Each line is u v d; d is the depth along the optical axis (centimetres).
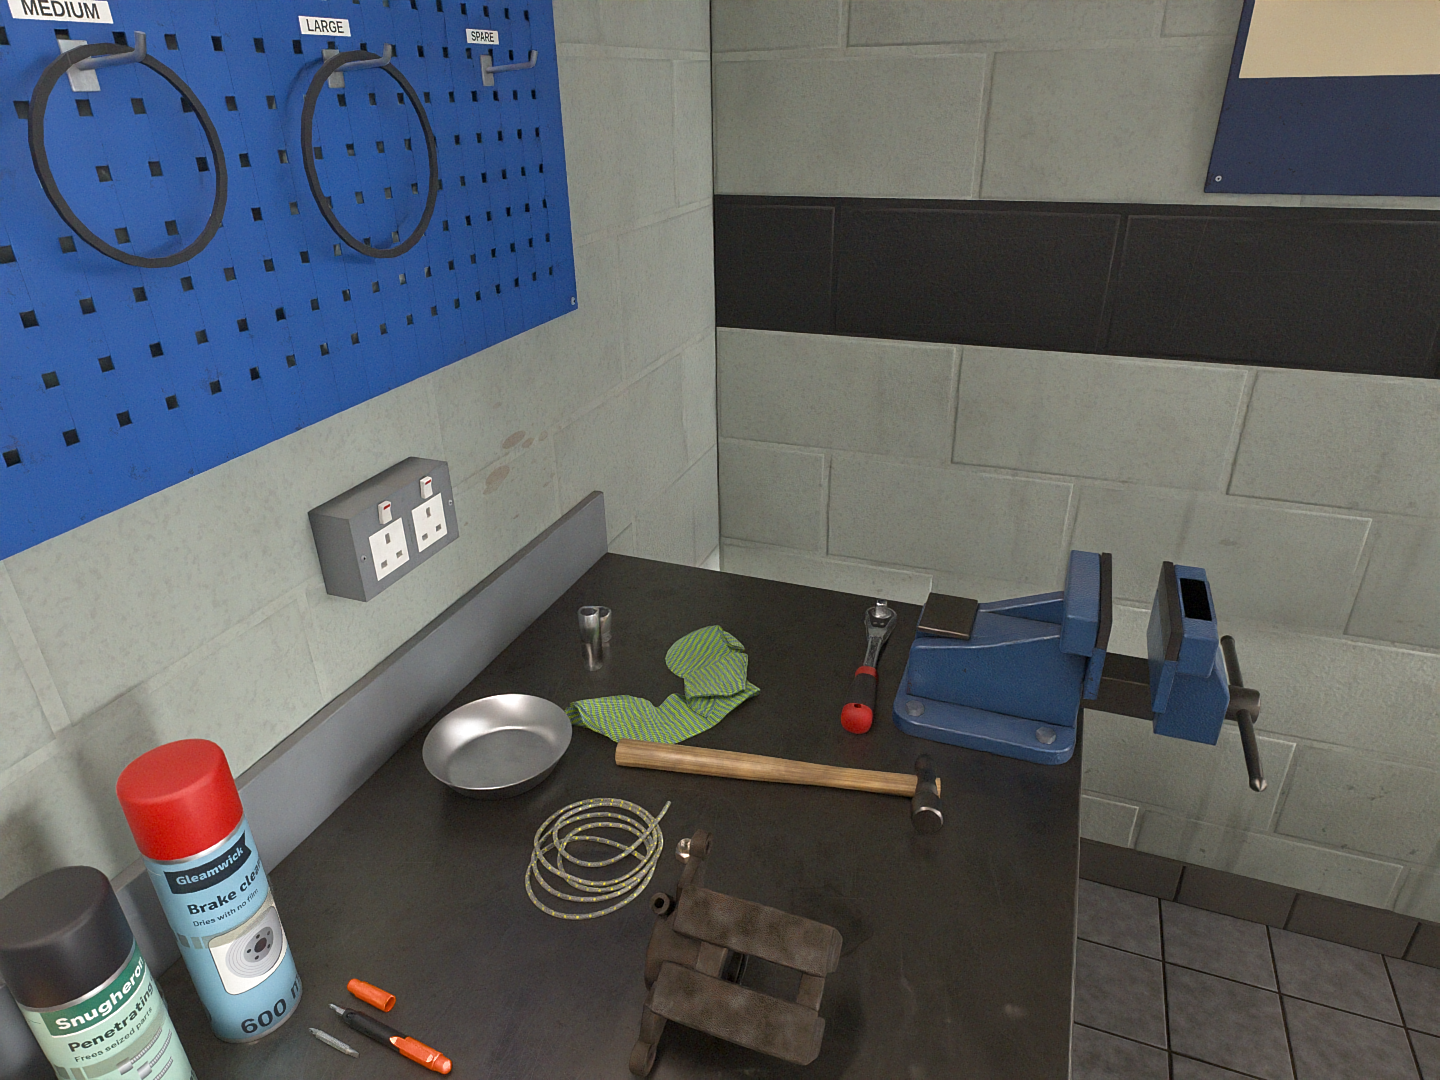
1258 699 90.9
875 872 81.1
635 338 139.9
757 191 157.5
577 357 124.1
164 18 60.1
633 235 134.3
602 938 75.3
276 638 81.2
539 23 99.3
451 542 95.5
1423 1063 156.5
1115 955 176.9
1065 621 87.9
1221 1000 167.9
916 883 79.9
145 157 60.3
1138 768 178.4
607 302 129.9
